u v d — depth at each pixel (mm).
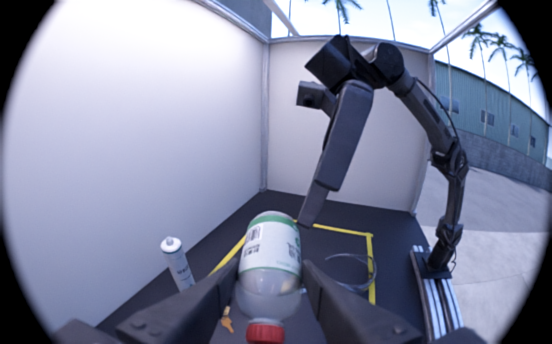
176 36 390
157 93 400
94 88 229
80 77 186
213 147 674
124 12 209
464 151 255
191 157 573
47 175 154
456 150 260
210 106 615
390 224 765
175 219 532
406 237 656
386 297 396
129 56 284
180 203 549
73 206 218
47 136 144
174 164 508
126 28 239
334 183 115
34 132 110
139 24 266
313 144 977
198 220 641
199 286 70
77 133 216
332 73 229
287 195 1080
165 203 489
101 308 235
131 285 353
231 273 107
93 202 270
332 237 703
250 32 714
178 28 384
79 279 200
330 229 756
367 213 876
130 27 248
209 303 63
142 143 390
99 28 173
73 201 219
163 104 428
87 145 245
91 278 235
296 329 339
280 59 896
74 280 185
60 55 114
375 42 667
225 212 809
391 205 902
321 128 936
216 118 660
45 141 141
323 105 240
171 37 376
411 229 707
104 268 280
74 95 186
